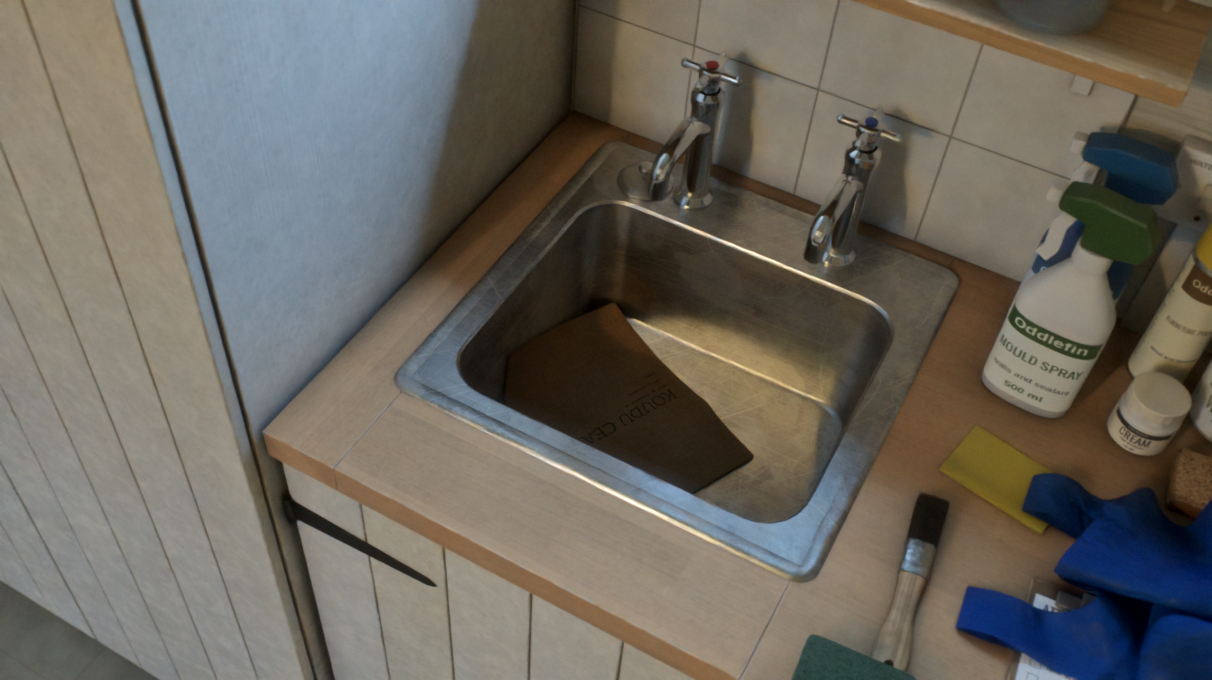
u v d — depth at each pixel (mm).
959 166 1267
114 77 815
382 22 1043
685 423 1369
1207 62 1074
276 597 1329
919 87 1229
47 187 967
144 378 1119
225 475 1174
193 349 1027
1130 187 1095
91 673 1895
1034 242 1282
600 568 1047
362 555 1230
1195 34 1007
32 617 1955
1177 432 1190
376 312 1251
